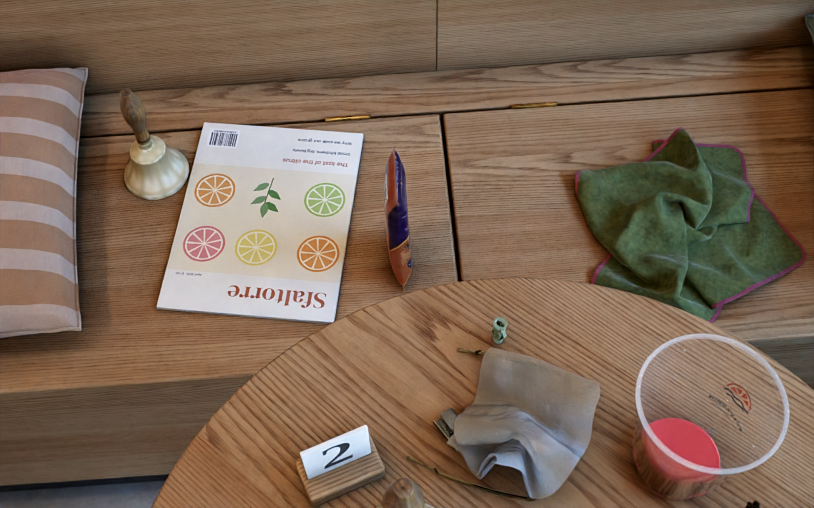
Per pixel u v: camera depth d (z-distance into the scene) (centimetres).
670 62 138.1
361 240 125.1
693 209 121.1
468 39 133.8
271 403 80.7
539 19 131.4
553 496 76.3
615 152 130.7
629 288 118.5
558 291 85.1
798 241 123.2
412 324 83.9
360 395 80.9
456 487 76.8
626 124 133.0
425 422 79.5
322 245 124.2
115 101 137.5
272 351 117.8
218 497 77.0
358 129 133.8
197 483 77.6
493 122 133.8
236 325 119.6
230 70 136.1
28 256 113.2
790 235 123.4
